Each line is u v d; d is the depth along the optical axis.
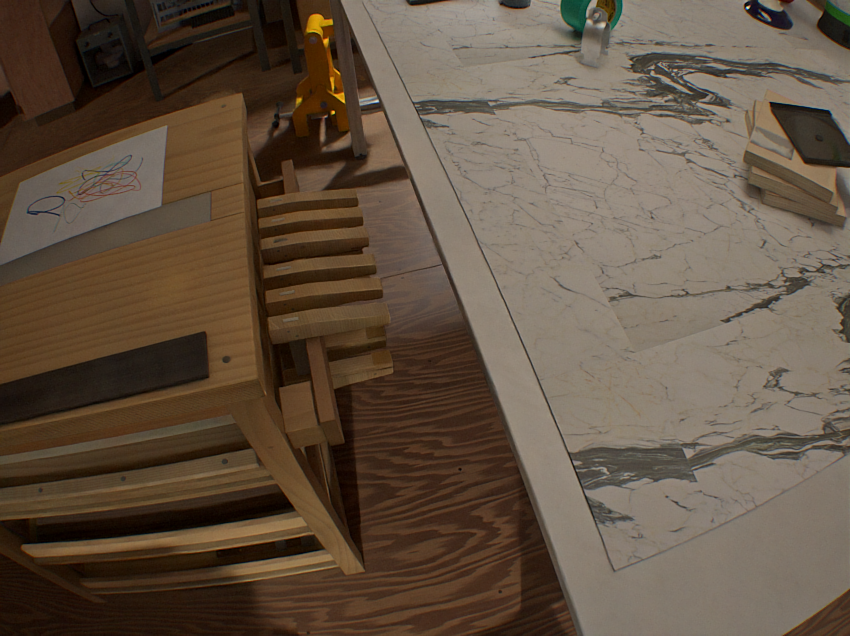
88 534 0.939
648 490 0.492
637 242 0.676
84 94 2.681
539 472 0.517
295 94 2.377
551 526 0.484
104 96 2.620
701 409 0.537
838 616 0.969
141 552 0.930
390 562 1.217
